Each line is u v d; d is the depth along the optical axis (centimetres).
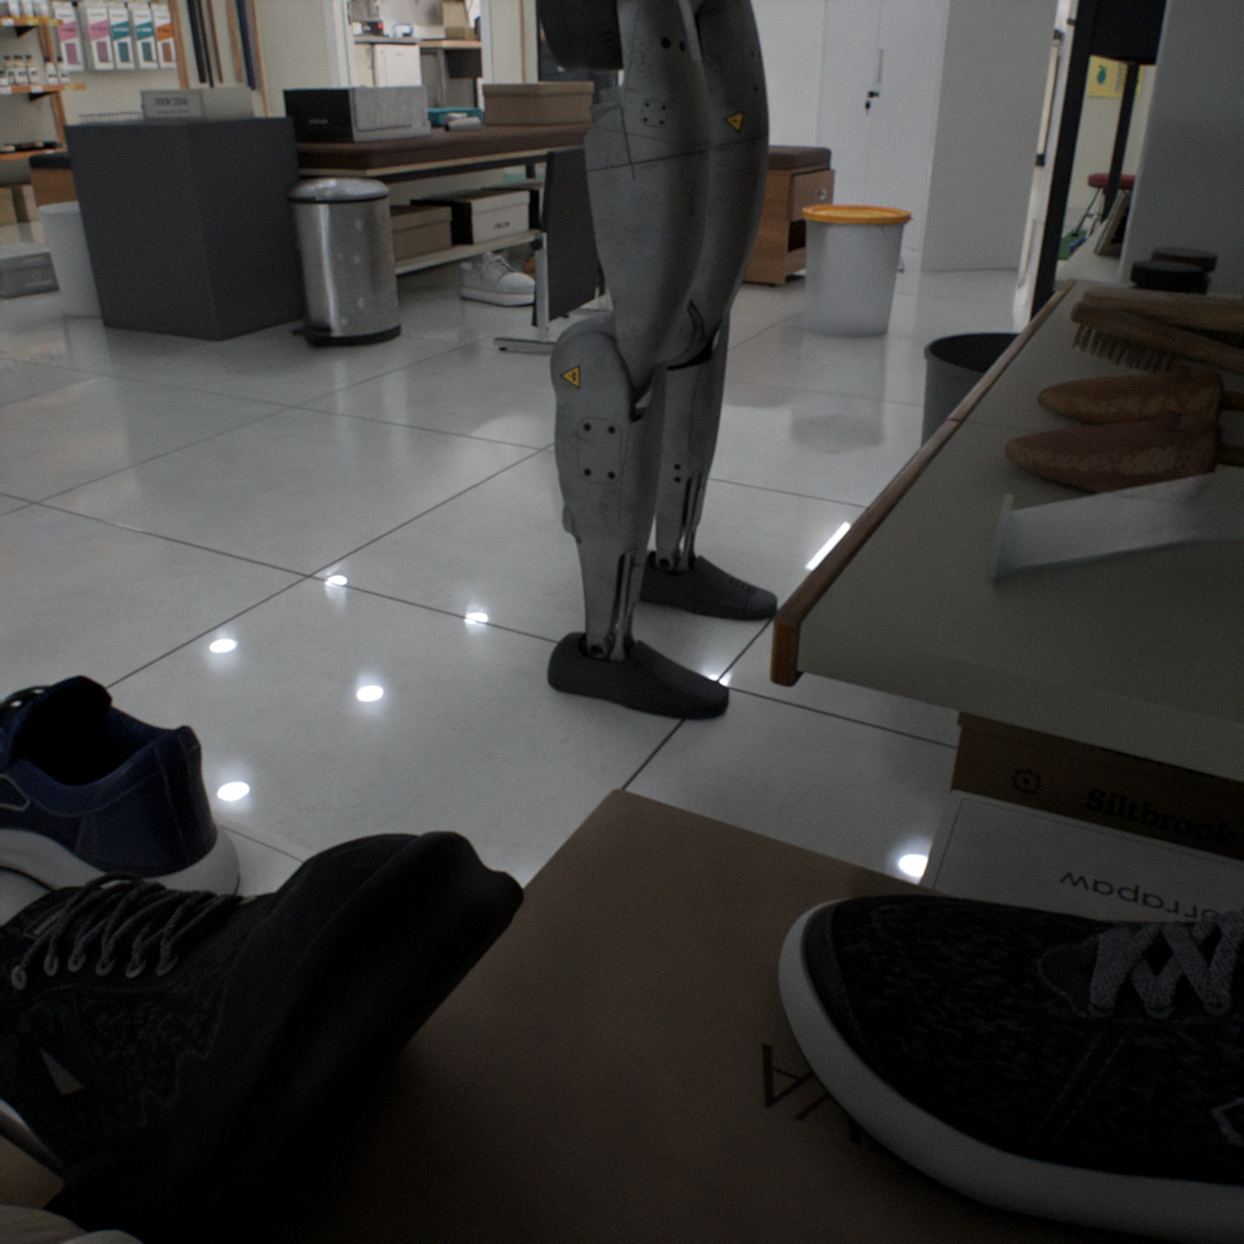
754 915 38.8
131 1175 31.6
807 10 479.9
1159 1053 26.3
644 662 112.3
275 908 25.0
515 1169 29.7
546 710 112.9
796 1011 31.4
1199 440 50.7
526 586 139.8
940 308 301.9
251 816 96.9
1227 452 51.6
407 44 879.8
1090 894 72.0
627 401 97.7
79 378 237.2
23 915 34.9
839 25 384.3
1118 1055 26.8
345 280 253.6
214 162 252.6
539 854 92.3
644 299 92.9
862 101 376.7
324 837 94.3
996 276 350.7
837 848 92.8
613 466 101.0
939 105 332.1
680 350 116.9
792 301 309.7
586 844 42.4
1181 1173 26.5
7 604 135.6
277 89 650.1
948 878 73.6
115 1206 34.1
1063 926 31.4
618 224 90.4
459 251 321.7
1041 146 778.5
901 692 40.0
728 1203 28.7
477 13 1018.8
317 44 622.8
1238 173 124.5
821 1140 30.5
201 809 52.7
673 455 124.4
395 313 267.0
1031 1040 27.9
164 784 50.2
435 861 25.3
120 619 131.7
